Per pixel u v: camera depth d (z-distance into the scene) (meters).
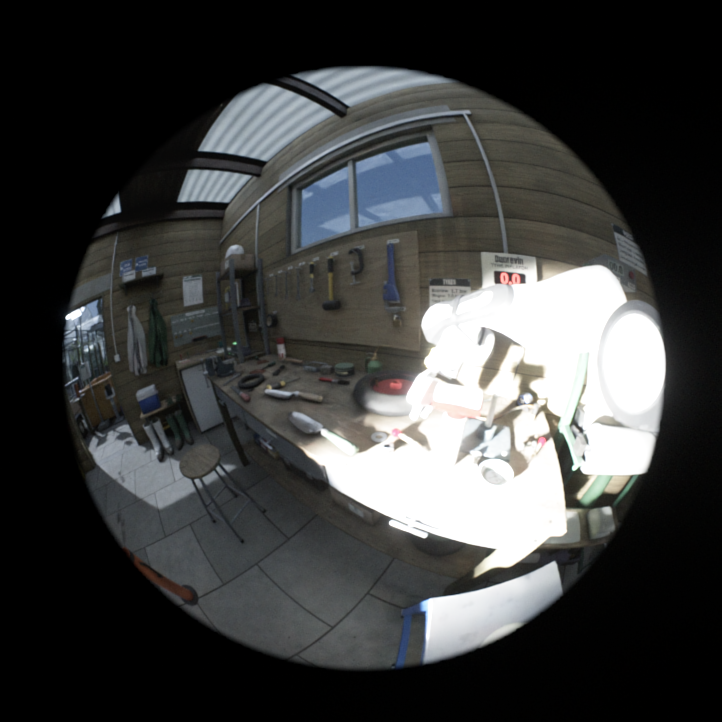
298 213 1.220
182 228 1.445
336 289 1.110
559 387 0.590
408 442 0.564
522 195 0.425
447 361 0.489
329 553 0.829
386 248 0.867
